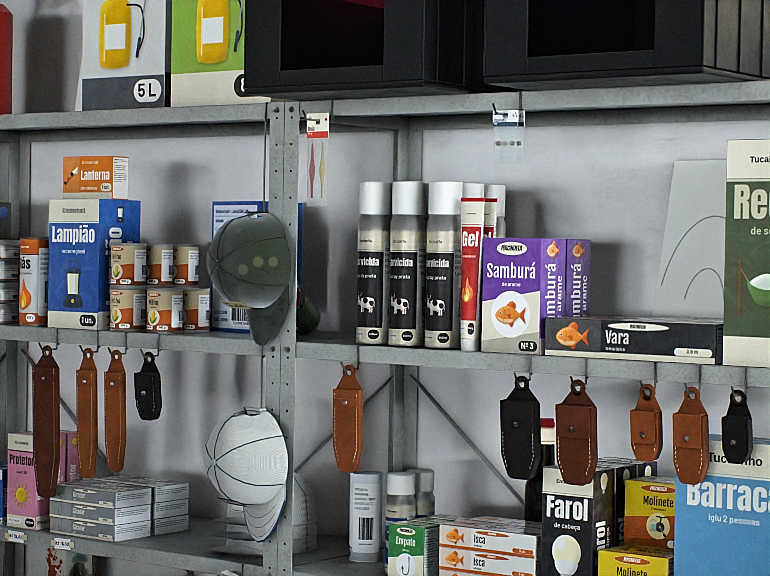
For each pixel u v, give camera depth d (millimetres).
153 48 3715
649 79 2908
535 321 3166
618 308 3506
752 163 2923
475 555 3242
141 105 3735
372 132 3854
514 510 3648
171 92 3683
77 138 4362
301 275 3847
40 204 4454
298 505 3680
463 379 3719
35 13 4462
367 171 3862
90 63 3818
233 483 3426
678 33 2820
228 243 3419
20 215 4488
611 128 3513
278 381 3488
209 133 4112
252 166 4051
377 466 3850
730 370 2933
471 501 3709
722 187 3352
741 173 2935
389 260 3396
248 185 4058
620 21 3383
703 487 2978
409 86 3126
